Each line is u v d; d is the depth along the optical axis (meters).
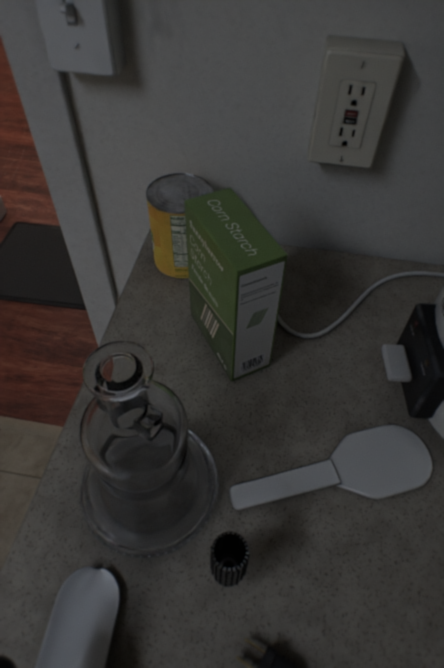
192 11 0.463
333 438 0.462
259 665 0.333
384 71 0.443
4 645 0.351
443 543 0.403
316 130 0.496
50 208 2.139
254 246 0.395
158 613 0.366
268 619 0.365
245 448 0.454
